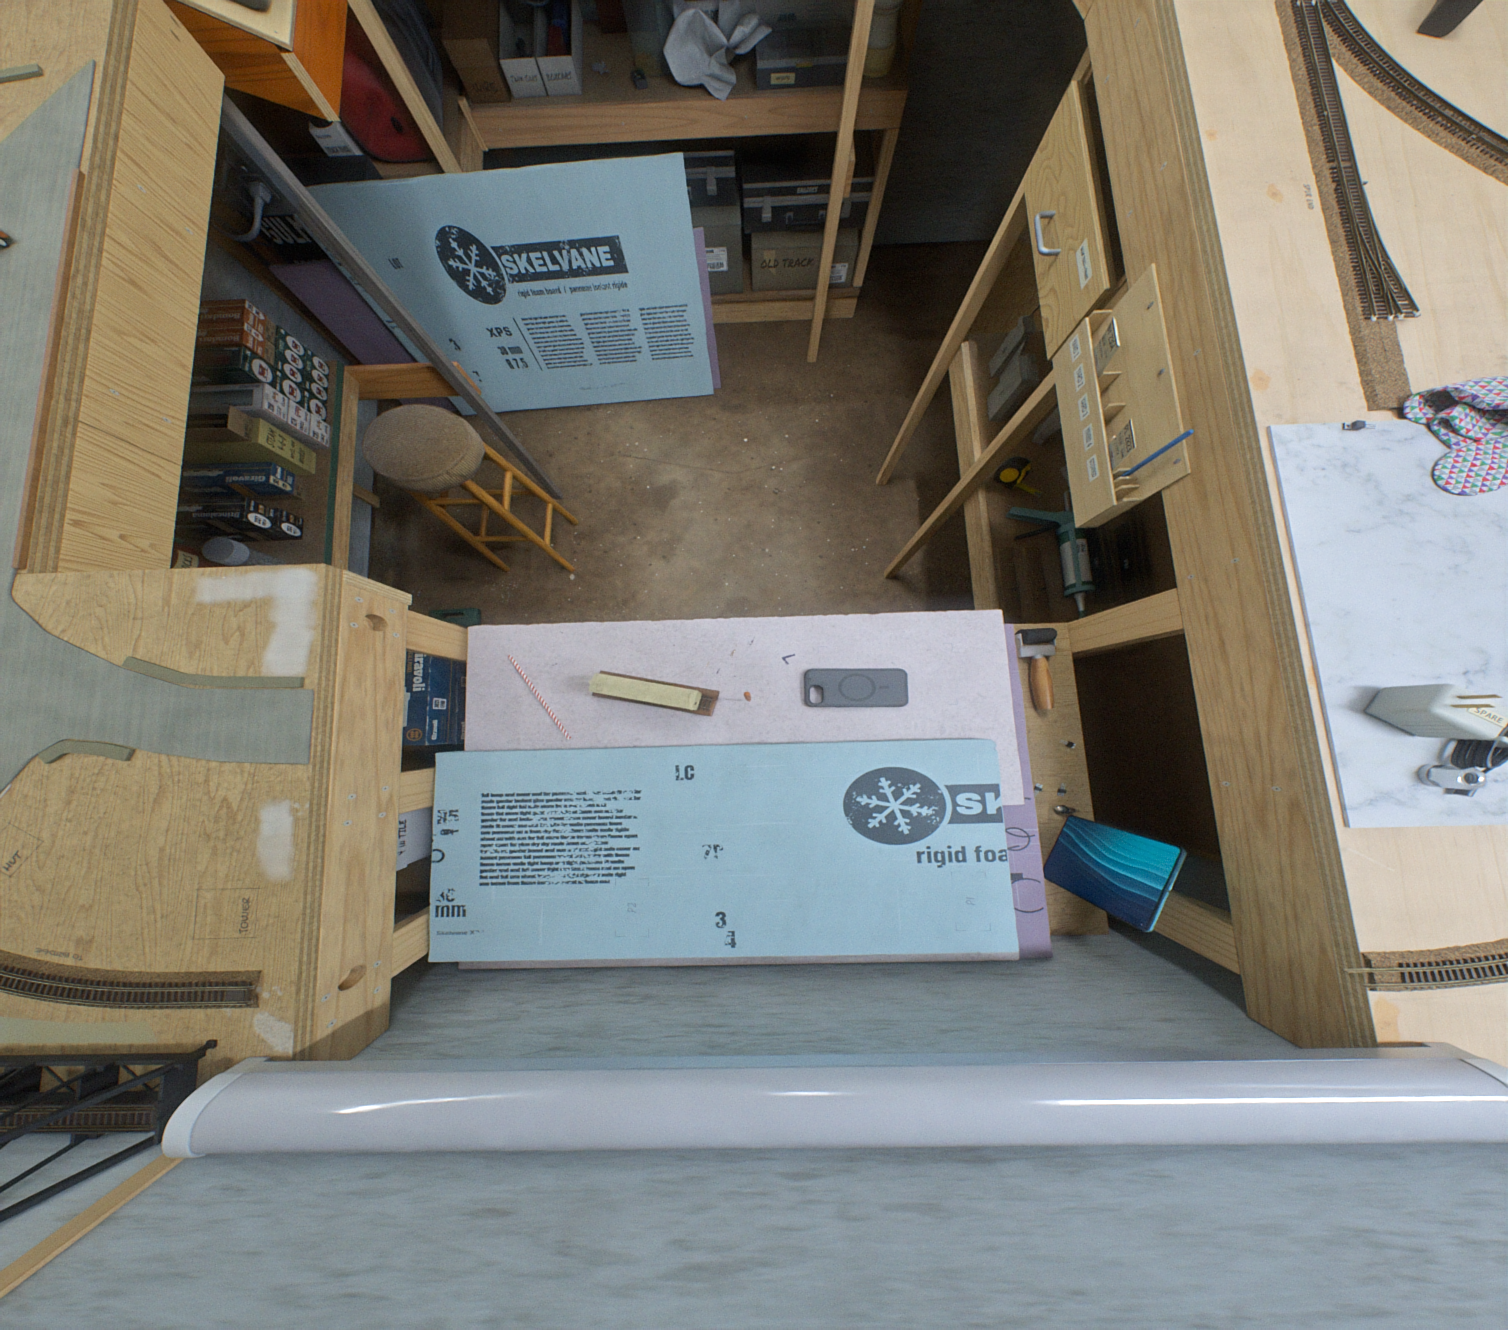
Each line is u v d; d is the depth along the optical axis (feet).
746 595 4.719
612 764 1.558
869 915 1.481
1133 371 1.539
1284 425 1.174
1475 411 1.133
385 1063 1.017
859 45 2.672
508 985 1.540
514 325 4.084
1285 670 1.149
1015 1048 1.186
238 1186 0.876
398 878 1.848
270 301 3.926
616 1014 1.370
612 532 4.834
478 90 3.273
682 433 4.952
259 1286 0.716
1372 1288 0.677
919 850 1.502
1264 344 1.212
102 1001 1.055
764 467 4.884
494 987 1.530
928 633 1.688
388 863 1.352
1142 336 1.499
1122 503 1.552
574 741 1.669
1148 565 2.778
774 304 4.888
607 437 4.966
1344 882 1.052
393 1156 0.929
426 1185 0.868
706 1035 1.267
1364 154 1.274
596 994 1.475
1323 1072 0.927
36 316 1.297
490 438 4.995
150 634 1.184
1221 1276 0.696
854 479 4.845
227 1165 0.919
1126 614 1.629
